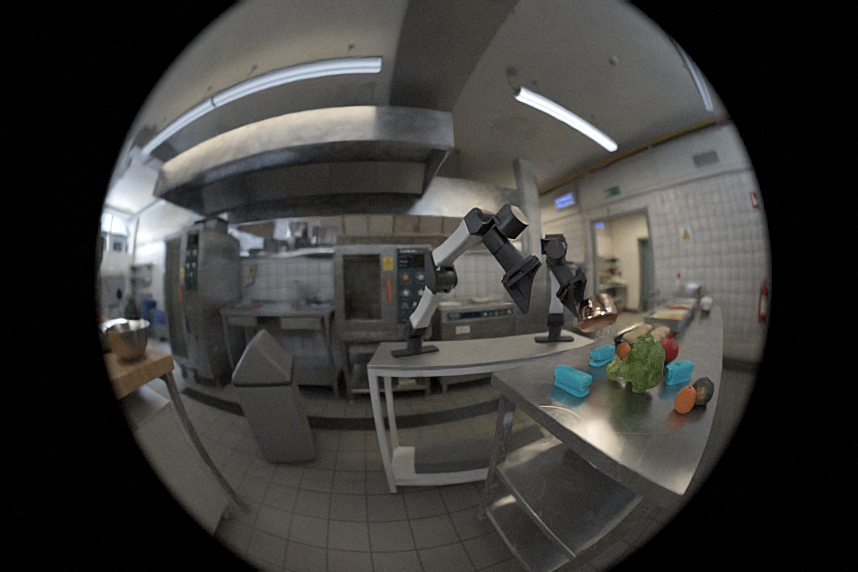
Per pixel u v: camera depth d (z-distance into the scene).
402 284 1.756
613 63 0.651
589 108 1.470
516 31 0.765
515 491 0.382
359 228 4.035
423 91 1.347
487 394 1.905
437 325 2.023
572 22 0.449
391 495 0.725
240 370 0.732
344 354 1.696
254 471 0.575
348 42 0.875
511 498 0.537
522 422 1.363
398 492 0.753
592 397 0.340
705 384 0.115
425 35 0.739
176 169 0.742
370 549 0.331
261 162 1.595
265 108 1.329
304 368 1.952
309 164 1.941
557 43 0.757
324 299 2.354
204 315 1.255
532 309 2.488
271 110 1.406
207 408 0.889
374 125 1.274
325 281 2.383
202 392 1.055
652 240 1.886
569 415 0.305
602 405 0.298
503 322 2.032
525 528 0.345
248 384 0.743
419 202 2.757
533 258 0.452
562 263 0.586
